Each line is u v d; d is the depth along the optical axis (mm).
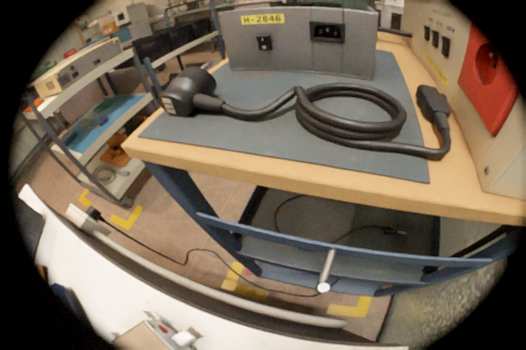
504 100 76
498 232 170
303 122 151
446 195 108
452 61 154
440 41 174
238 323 134
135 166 1038
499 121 86
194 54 2828
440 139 141
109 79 1078
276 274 675
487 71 103
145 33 2832
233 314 205
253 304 249
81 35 1579
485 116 101
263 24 182
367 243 420
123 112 893
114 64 705
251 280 781
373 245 415
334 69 207
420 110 168
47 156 1551
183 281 274
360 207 482
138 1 2477
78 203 1098
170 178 203
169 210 1036
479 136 116
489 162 101
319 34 190
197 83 166
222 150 150
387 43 325
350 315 634
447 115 141
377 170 125
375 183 121
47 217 204
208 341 118
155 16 2786
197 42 1184
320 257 413
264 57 217
